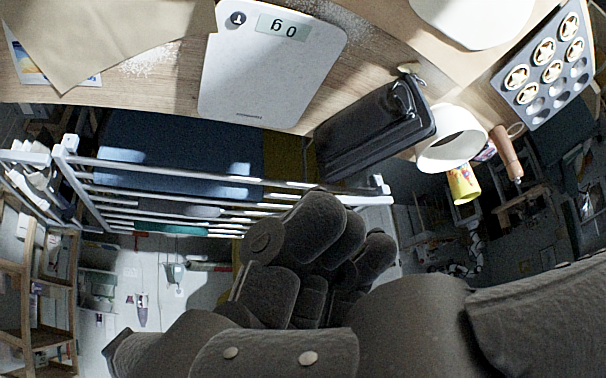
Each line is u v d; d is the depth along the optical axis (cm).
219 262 192.5
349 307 8.2
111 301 169.1
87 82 26.9
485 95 36.8
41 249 97.8
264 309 5.4
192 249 230.7
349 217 7.9
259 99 34.7
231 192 58.5
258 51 27.2
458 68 29.8
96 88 28.5
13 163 36.1
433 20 22.6
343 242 7.7
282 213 77.9
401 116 31.6
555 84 29.9
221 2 20.7
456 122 34.0
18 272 53.1
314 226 6.3
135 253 203.7
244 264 6.4
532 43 21.6
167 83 31.4
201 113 35.7
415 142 31.8
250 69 29.6
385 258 8.4
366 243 9.0
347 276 8.7
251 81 31.5
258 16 22.9
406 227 367.3
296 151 153.3
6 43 14.2
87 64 24.2
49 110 72.1
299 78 31.8
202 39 26.2
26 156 31.3
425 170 45.4
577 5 10.9
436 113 37.2
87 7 17.1
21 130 38.1
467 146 42.4
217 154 59.7
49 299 103.1
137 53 25.5
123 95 31.3
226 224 82.9
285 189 138.7
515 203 191.1
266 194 62.8
